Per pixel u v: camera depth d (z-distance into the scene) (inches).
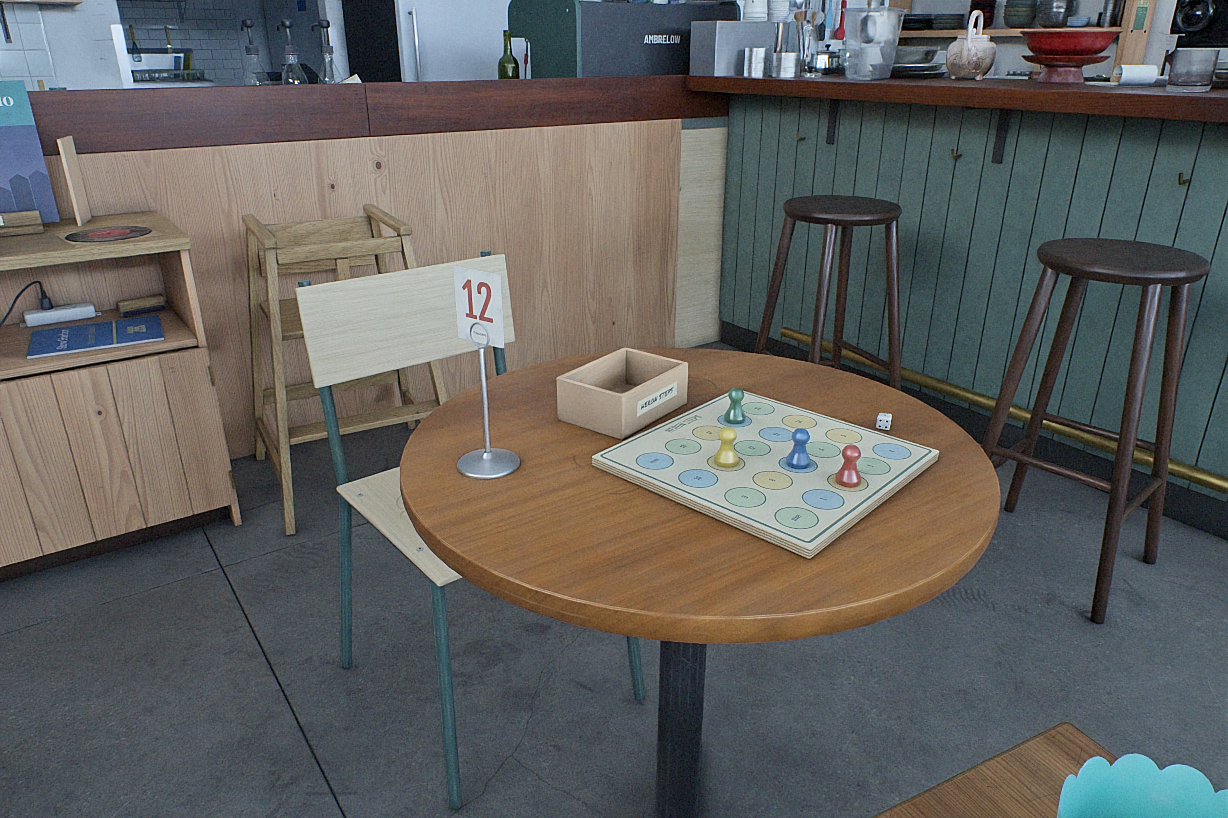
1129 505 72.78
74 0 144.94
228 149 90.87
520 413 41.43
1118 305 88.42
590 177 118.00
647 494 33.95
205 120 88.80
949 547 30.35
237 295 96.21
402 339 59.37
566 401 39.96
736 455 35.21
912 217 106.16
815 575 28.75
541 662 68.31
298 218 97.32
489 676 66.80
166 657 68.89
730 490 33.27
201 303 94.30
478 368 117.58
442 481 34.97
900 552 30.06
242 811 55.03
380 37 164.31
